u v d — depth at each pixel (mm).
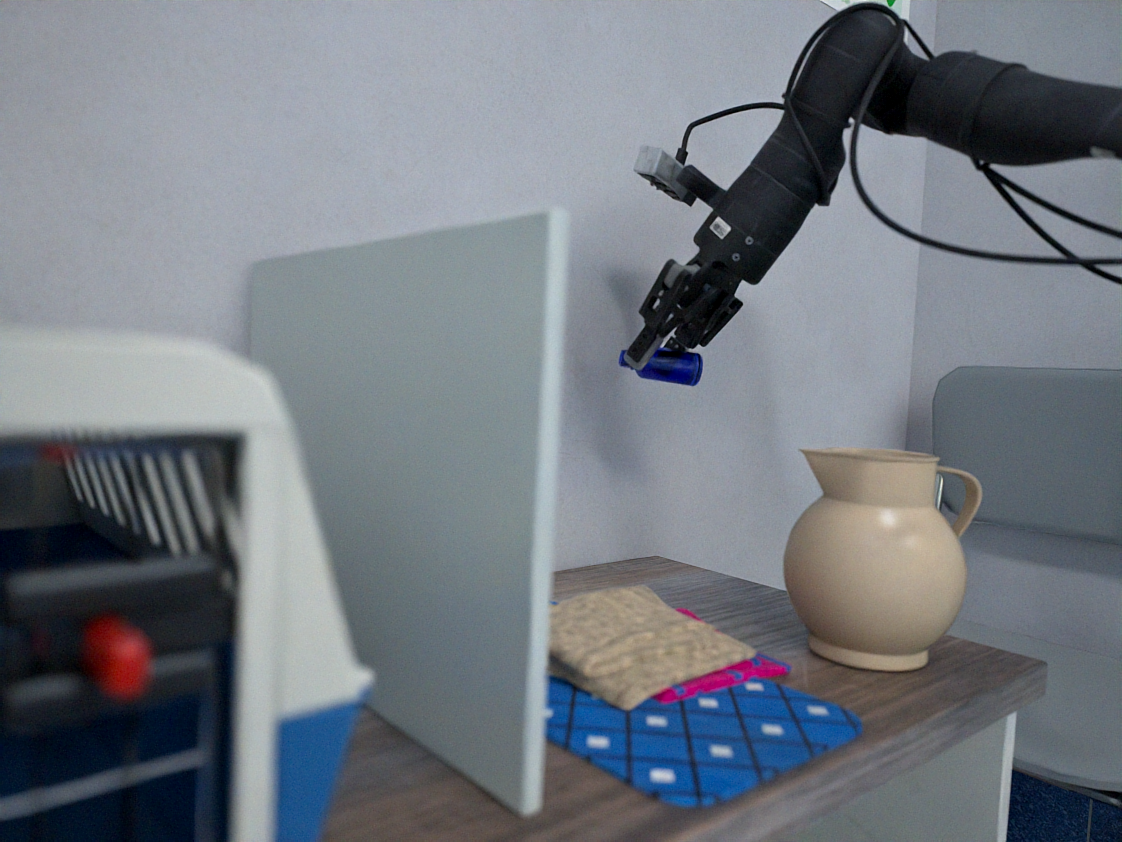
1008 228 1321
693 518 1099
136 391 248
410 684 500
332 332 579
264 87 701
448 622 469
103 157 628
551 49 892
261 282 677
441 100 811
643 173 794
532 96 880
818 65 710
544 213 404
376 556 532
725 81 1076
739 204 743
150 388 251
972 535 1363
